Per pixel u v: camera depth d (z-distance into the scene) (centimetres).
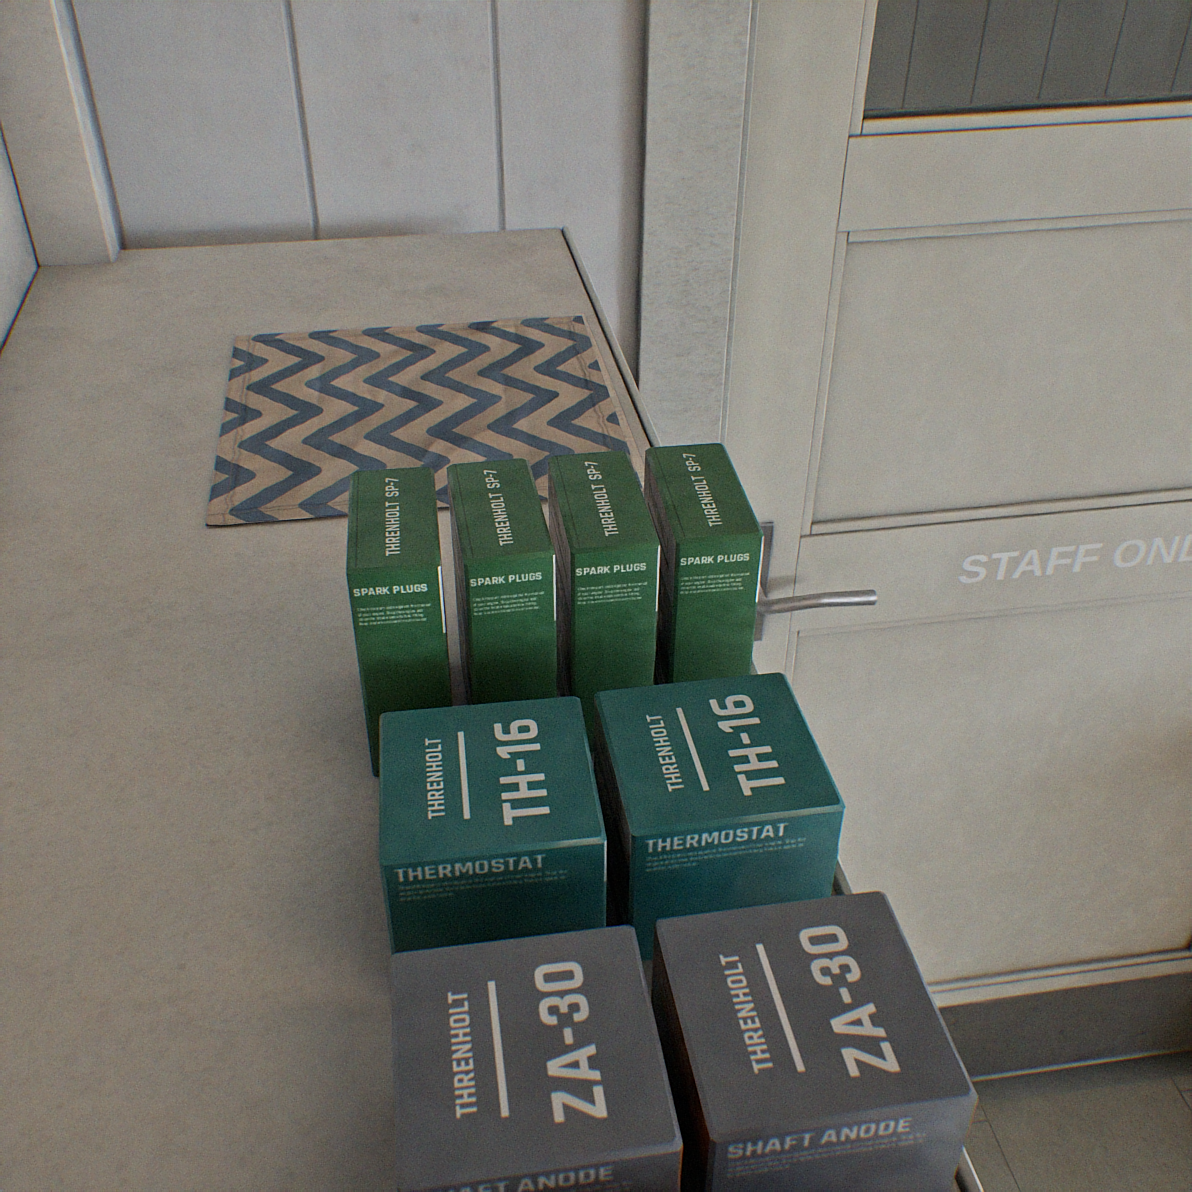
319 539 59.2
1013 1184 185.6
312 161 91.2
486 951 33.4
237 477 63.1
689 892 38.6
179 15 84.5
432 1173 28.6
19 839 44.2
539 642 44.1
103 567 57.3
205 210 91.9
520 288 82.6
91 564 57.4
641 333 102.0
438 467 64.0
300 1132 35.6
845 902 34.7
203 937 40.9
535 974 32.8
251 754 47.6
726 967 33.0
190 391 70.8
